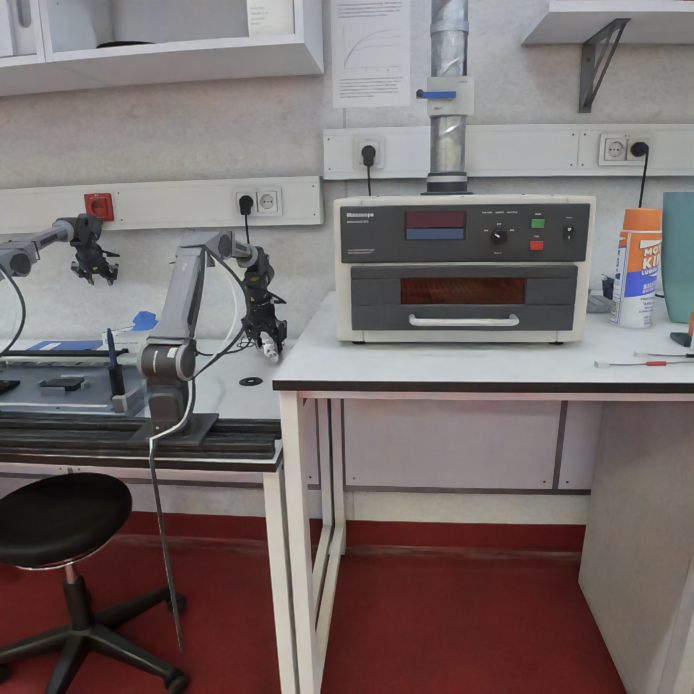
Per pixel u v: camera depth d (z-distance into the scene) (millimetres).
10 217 1553
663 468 1119
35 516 1196
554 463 1629
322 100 1459
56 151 1559
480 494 1764
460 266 941
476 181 1486
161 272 1639
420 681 1323
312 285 1611
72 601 1291
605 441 1444
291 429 918
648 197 1456
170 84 1479
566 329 954
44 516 1197
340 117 1468
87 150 1551
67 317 1710
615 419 1379
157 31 1418
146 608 1474
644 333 1077
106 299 1680
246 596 1629
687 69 1354
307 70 1384
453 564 1751
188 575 1724
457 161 1191
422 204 938
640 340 1029
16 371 1321
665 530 1103
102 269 1552
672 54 1347
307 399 1263
